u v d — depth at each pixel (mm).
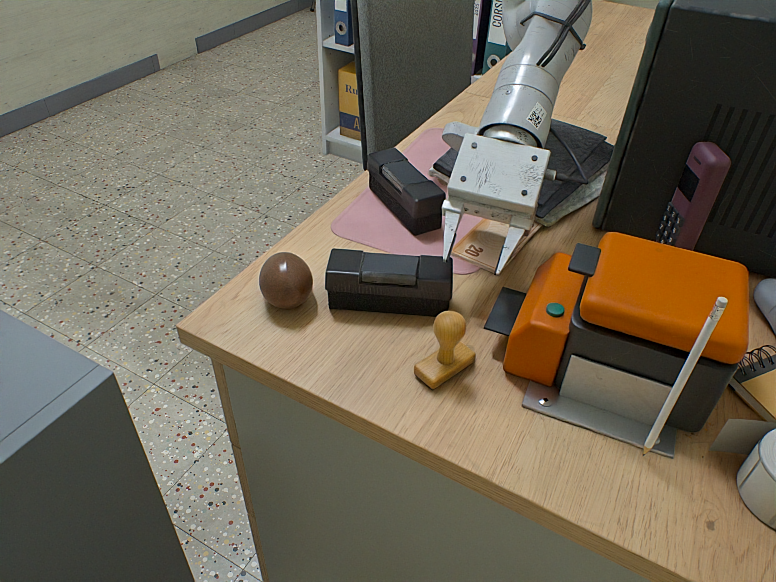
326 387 608
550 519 521
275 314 686
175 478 1355
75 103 2743
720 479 542
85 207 2146
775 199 695
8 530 605
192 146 2501
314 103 2847
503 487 531
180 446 1418
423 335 667
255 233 2059
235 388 702
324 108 2345
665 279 553
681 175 709
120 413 687
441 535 652
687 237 713
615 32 1451
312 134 2612
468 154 649
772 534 505
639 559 491
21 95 2533
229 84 2982
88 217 2101
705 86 662
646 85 690
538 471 543
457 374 626
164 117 2692
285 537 885
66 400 625
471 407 595
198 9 3177
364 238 798
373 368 629
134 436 722
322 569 882
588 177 892
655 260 574
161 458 1392
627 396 568
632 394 564
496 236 800
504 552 607
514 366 611
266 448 750
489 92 1167
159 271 1894
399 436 568
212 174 2340
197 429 1455
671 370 535
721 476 545
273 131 2623
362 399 598
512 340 591
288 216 2141
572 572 567
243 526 1275
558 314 574
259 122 2683
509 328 632
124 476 732
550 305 582
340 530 775
